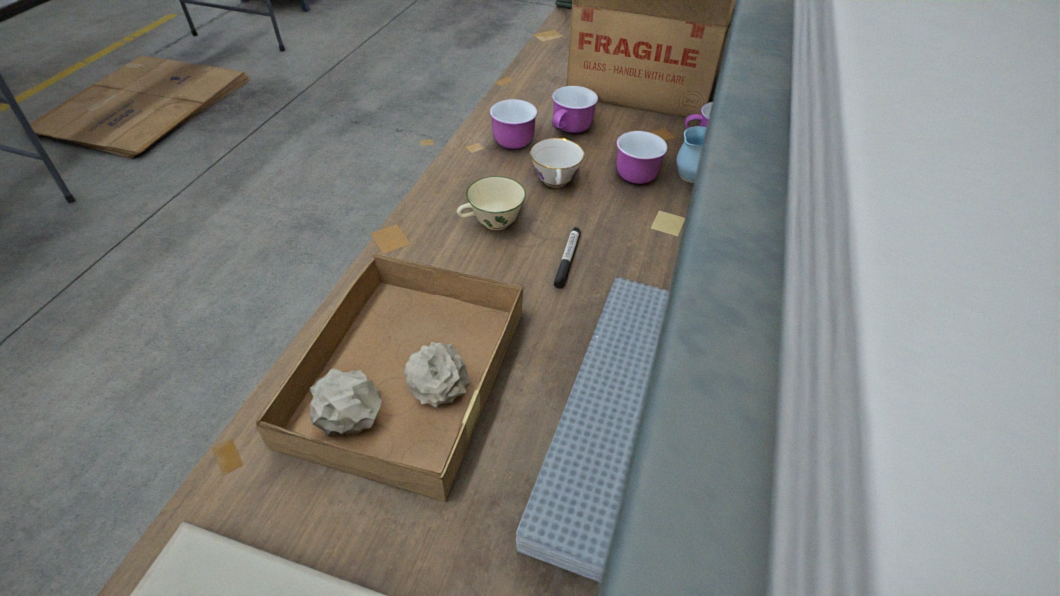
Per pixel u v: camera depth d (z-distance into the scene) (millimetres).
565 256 937
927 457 69
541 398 773
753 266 135
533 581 617
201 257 2161
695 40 1154
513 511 668
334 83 3080
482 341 829
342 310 805
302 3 3676
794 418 102
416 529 650
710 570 88
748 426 106
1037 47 152
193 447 1641
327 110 2893
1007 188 107
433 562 627
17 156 2563
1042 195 106
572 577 621
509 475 698
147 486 1558
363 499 671
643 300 830
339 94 3003
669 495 96
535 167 1054
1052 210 103
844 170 120
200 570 578
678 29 1148
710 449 102
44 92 2950
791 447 98
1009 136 120
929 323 83
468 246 969
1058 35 159
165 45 3340
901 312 85
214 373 1814
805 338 110
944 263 92
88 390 1754
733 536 92
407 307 868
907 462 68
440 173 1104
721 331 121
